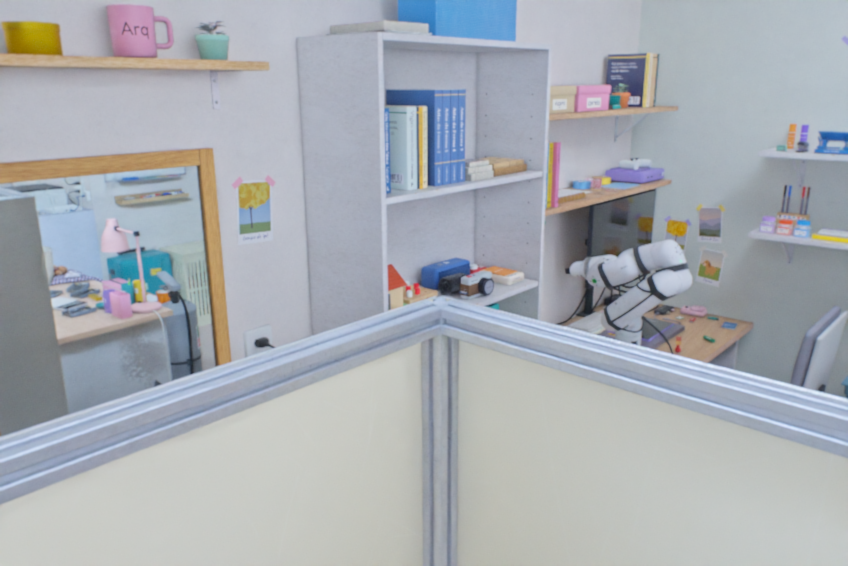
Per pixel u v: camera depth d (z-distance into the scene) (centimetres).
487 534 107.7
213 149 158.1
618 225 277.9
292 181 176.1
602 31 276.2
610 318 216.2
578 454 93.0
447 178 183.9
